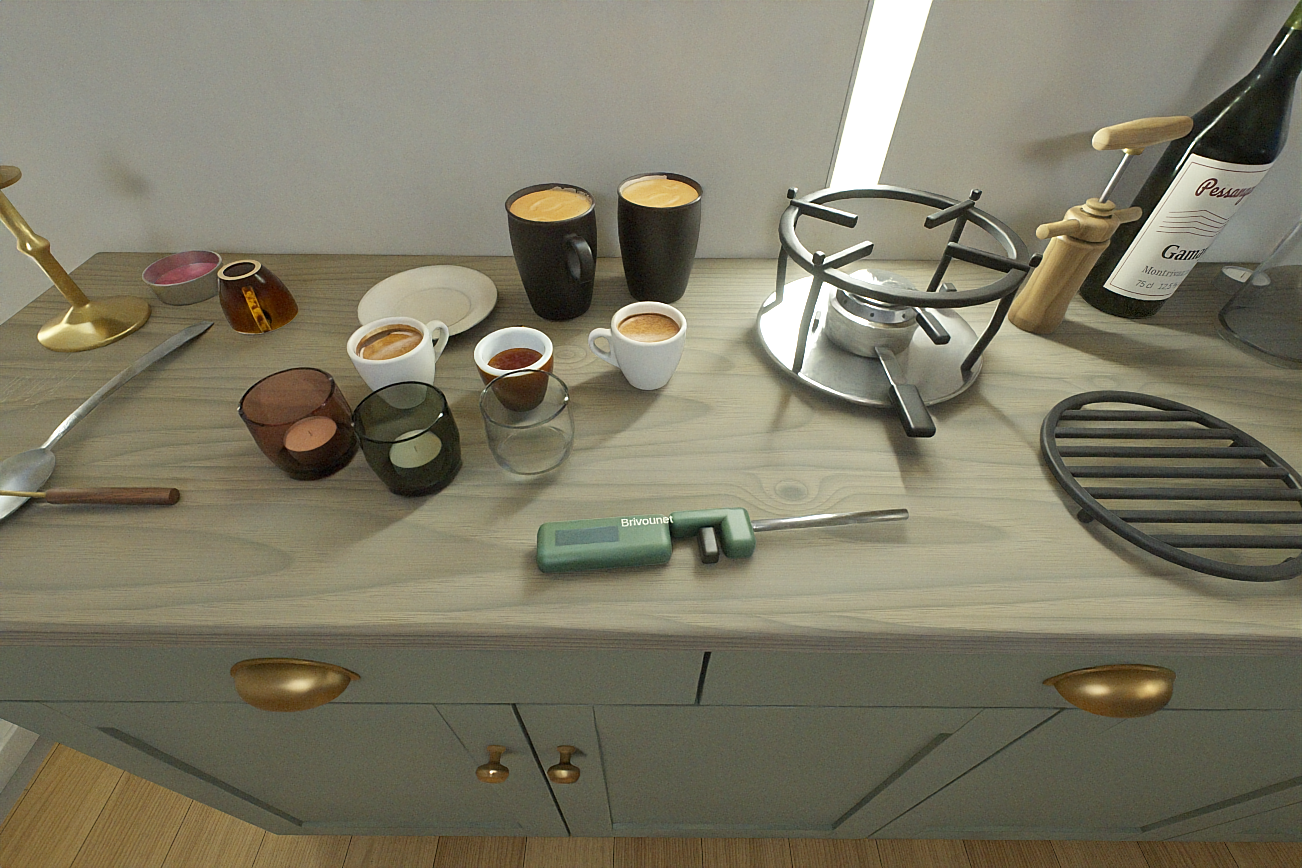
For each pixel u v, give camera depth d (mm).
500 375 445
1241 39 524
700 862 1028
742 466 451
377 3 508
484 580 380
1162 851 1045
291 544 398
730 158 601
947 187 622
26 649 437
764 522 397
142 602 367
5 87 557
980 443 470
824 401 504
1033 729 564
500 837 1051
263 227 658
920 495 433
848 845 1047
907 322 503
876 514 403
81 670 466
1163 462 458
